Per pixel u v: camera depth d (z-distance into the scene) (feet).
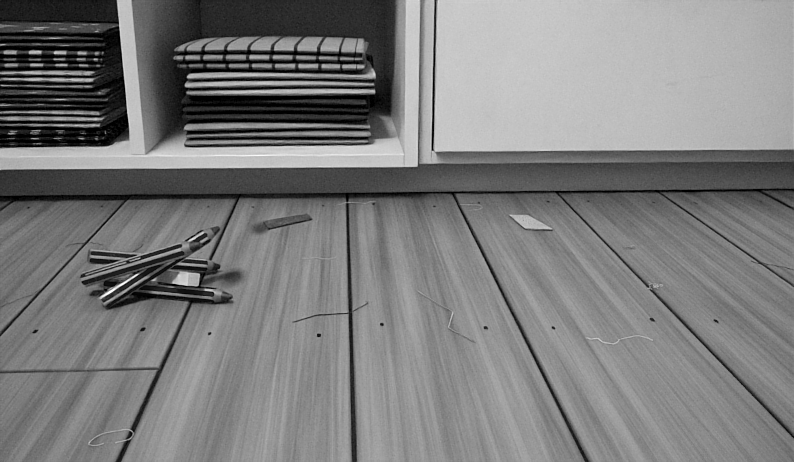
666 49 3.529
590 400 1.987
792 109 3.652
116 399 1.970
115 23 3.937
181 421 1.876
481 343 2.291
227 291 2.638
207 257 2.947
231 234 3.207
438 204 3.659
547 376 2.107
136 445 1.780
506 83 3.526
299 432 1.836
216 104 3.694
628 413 1.930
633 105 3.595
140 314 2.455
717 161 3.766
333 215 3.470
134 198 3.696
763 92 3.619
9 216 3.420
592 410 1.942
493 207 3.613
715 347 2.282
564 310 2.516
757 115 3.650
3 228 3.261
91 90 3.612
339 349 2.242
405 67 3.470
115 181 3.729
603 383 2.070
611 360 2.194
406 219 3.432
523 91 3.542
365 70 3.748
